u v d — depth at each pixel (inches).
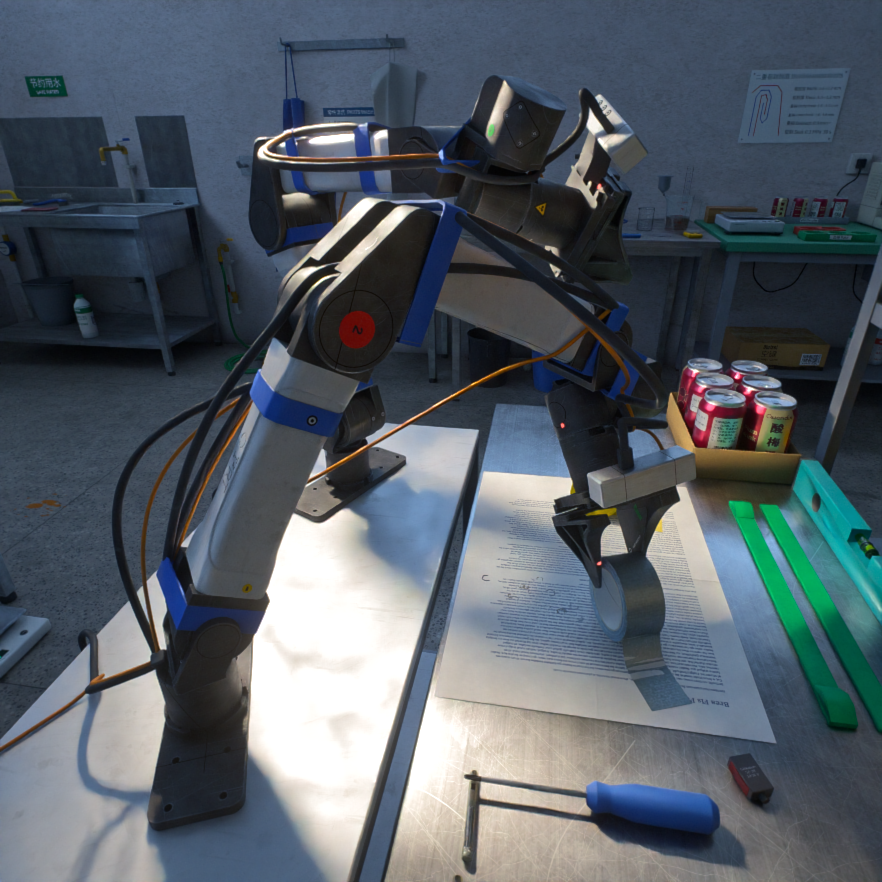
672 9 107.45
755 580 27.47
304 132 25.38
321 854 17.13
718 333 105.39
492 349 121.22
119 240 122.41
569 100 116.48
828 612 25.35
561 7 110.03
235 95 126.23
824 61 107.18
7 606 68.78
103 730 20.74
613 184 21.63
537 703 21.65
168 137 132.36
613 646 24.00
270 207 27.86
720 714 21.18
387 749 20.14
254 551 18.34
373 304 16.11
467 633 24.68
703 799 17.55
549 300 19.88
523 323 19.81
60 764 19.64
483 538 30.41
